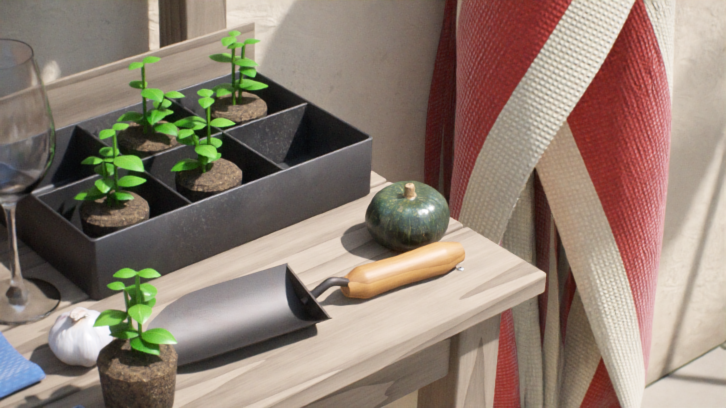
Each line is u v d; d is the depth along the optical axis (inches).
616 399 84.52
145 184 55.55
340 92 73.37
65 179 58.92
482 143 67.35
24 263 54.32
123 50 64.19
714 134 95.83
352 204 58.53
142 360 46.41
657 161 73.94
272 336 49.94
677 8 88.06
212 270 54.38
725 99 95.08
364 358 50.33
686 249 99.08
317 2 70.13
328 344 50.88
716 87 93.89
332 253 55.58
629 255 75.70
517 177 66.60
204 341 50.57
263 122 59.24
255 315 51.73
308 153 61.32
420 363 54.31
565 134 73.43
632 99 72.00
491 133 66.88
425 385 55.04
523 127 66.04
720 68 93.36
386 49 74.20
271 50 69.50
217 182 55.28
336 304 52.86
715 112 94.92
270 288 52.29
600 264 75.74
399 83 75.72
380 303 53.00
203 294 51.19
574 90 65.35
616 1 64.88
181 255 54.07
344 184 57.97
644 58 71.20
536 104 65.69
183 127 60.08
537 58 65.32
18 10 60.09
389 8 73.22
